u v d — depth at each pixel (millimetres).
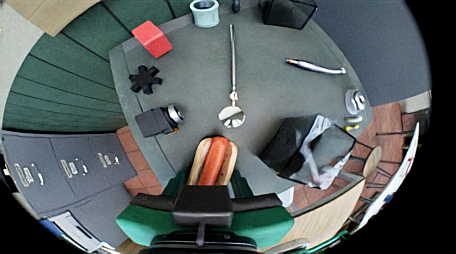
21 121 224
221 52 215
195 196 64
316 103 177
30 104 216
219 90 199
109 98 478
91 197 394
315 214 150
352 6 152
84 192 383
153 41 181
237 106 191
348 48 254
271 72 198
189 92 203
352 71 180
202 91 201
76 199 293
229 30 226
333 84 181
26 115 229
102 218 381
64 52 187
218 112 191
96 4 142
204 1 200
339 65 187
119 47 243
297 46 206
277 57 204
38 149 295
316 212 153
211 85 202
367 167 347
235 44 217
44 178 215
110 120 744
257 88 194
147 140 190
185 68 214
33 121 286
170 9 232
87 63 258
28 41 96
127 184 924
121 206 639
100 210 441
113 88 429
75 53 209
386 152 554
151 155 183
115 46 261
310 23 217
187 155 179
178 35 233
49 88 236
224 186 76
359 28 176
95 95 406
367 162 363
